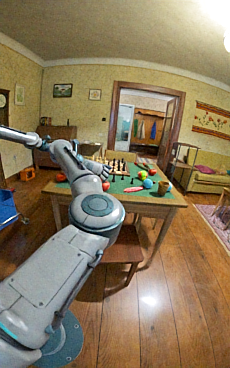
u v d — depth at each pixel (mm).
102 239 184
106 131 2972
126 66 2347
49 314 86
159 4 619
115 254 687
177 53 1671
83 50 1907
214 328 435
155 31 1183
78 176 300
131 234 847
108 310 660
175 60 1945
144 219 1677
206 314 567
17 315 67
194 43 1234
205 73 2116
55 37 1355
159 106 5071
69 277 126
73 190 278
